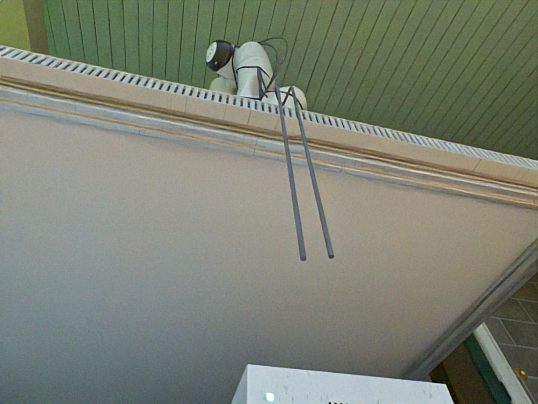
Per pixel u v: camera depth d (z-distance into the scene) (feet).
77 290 2.994
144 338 3.458
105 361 3.714
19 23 6.111
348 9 7.091
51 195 2.379
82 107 1.885
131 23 7.376
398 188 2.386
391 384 2.096
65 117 1.918
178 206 2.453
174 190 2.369
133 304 3.123
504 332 7.413
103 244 2.667
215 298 3.086
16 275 2.866
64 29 7.497
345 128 2.104
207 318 3.267
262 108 2.059
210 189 2.368
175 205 2.447
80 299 3.070
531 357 7.068
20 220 2.510
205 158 2.221
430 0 6.946
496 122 8.933
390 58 7.797
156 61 7.962
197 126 1.977
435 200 2.454
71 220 2.517
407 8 7.056
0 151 2.169
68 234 2.599
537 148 9.500
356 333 3.459
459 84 8.208
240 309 3.189
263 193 2.395
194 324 3.323
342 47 7.646
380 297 3.114
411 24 7.273
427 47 7.606
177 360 3.723
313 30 7.401
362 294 3.084
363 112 8.807
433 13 7.115
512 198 2.336
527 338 7.433
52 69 1.832
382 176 2.186
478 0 6.936
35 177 2.289
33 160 2.211
